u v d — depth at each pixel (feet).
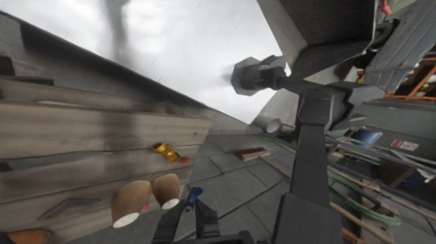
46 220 0.730
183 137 0.994
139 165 0.896
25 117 0.497
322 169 0.273
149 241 0.999
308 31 3.517
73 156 0.644
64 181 0.683
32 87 1.187
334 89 0.482
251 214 1.461
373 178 3.544
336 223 0.188
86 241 0.916
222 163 2.457
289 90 1.028
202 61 1.196
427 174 5.618
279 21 3.192
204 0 0.971
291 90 0.995
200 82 1.292
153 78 1.039
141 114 0.745
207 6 1.001
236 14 1.157
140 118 0.742
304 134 0.385
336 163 3.828
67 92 1.328
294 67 4.600
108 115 0.647
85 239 0.925
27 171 0.579
